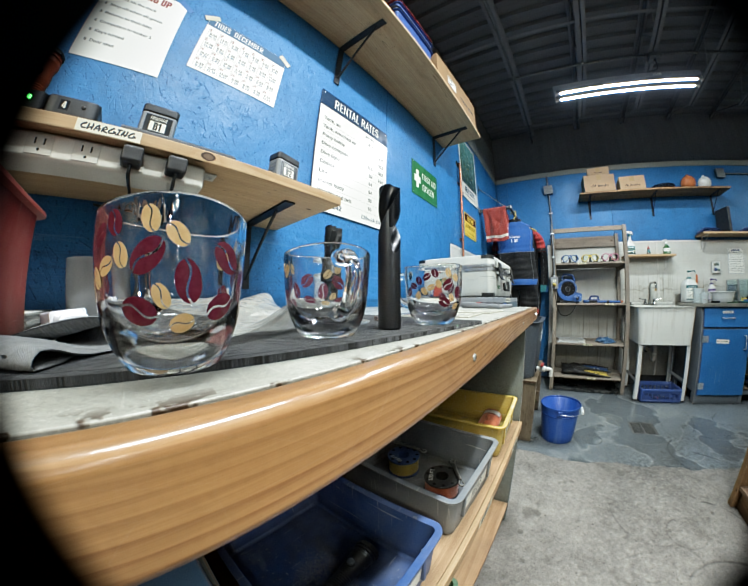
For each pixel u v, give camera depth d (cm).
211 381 7.6
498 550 68.1
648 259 208.7
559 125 264.6
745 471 46.3
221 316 7.6
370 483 47.1
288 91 63.7
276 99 60.7
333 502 41.7
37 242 19.4
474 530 37.7
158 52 30.2
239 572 18.6
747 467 46.1
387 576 28.0
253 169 33.9
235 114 51.2
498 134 299.0
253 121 56.0
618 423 145.3
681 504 61.8
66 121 11.3
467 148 210.8
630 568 45.3
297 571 27.0
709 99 137.3
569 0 101.4
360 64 89.0
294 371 9.8
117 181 20.5
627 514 69.0
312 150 74.7
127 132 17.8
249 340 14.4
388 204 21.6
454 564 30.3
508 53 144.6
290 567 27.5
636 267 216.5
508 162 306.0
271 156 44.7
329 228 42.1
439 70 102.2
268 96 58.2
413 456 57.7
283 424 6.6
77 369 5.1
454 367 17.5
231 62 46.2
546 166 278.8
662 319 163.0
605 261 214.4
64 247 24.0
